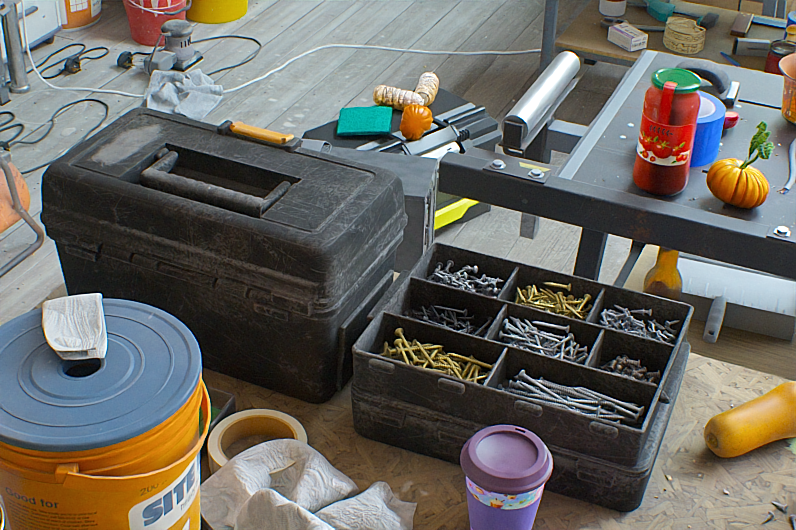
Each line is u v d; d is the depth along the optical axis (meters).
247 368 1.387
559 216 1.727
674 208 1.671
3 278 2.899
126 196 1.330
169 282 1.365
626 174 1.789
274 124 3.569
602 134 1.889
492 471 1.123
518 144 1.833
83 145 1.411
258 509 1.066
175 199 1.318
